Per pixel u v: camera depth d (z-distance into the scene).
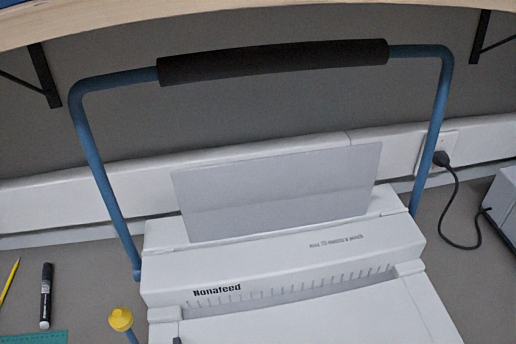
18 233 0.573
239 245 0.449
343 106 0.523
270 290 0.435
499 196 0.553
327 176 0.416
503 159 0.686
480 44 0.477
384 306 0.411
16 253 0.586
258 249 0.443
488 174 0.709
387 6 0.426
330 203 0.449
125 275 0.552
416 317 0.394
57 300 0.508
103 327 0.474
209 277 0.411
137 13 0.190
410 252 0.443
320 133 0.543
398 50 0.335
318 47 0.318
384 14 0.433
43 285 0.512
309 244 0.445
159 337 0.392
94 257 0.582
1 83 0.393
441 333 0.372
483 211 0.590
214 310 0.430
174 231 0.472
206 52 0.311
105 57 0.408
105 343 0.453
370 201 0.501
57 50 0.386
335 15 0.426
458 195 0.665
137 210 0.540
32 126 0.445
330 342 0.380
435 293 0.418
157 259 0.434
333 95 0.507
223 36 0.422
